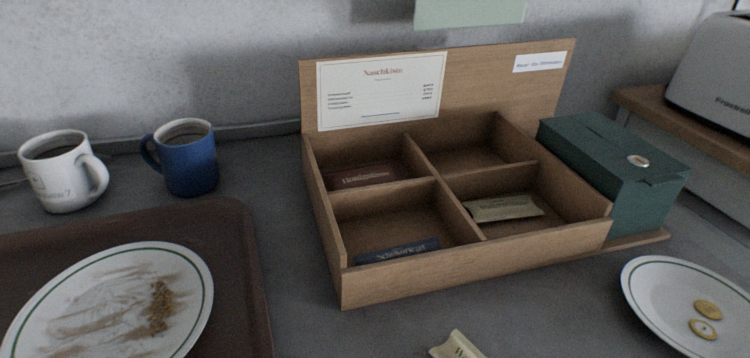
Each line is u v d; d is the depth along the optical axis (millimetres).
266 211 588
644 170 502
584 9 819
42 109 654
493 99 683
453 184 577
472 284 483
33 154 577
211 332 424
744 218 707
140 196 614
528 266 499
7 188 626
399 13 725
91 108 672
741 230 794
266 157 706
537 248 485
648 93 886
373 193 548
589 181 533
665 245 540
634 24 869
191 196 609
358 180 608
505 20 699
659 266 492
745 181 699
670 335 417
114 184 637
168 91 690
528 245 477
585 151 537
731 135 722
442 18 667
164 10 627
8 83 623
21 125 658
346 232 543
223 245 526
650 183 480
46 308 431
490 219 557
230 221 563
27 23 590
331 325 436
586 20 833
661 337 409
